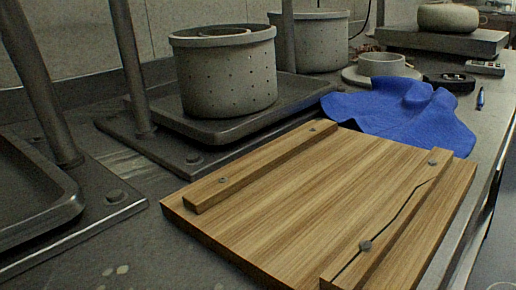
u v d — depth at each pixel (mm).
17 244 223
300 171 348
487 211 1330
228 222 267
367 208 292
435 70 845
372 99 600
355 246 231
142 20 651
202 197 279
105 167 350
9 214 267
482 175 378
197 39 428
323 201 300
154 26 678
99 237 262
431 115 459
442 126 454
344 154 385
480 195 342
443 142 444
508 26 2458
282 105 471
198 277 232
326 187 322
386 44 1086
